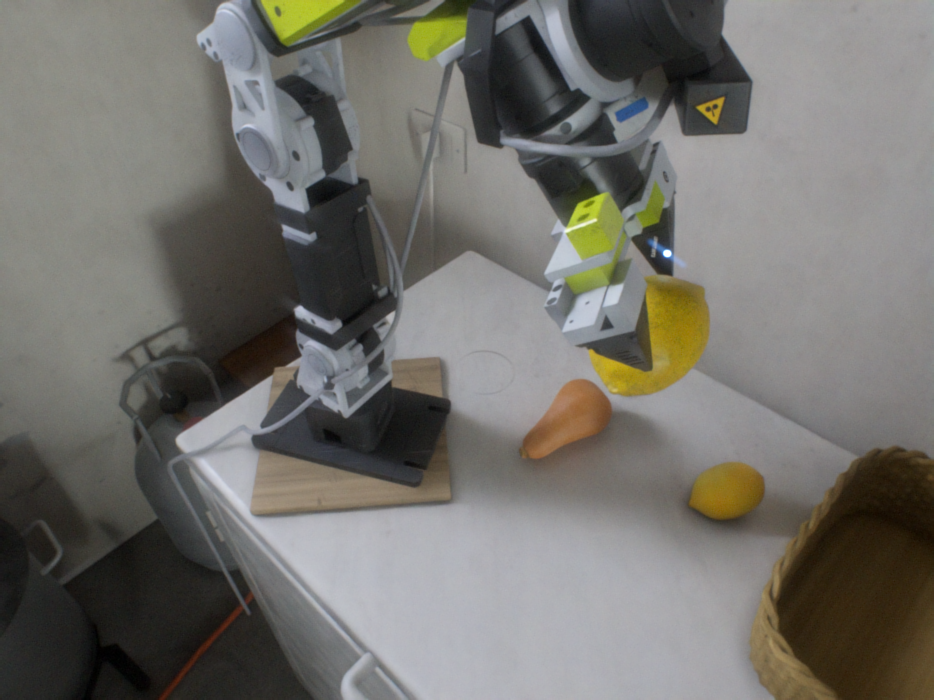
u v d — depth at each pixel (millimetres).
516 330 918
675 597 631
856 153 644
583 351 887
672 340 417
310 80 501
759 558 660
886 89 597
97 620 1459
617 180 370
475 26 324
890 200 644
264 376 1477
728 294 837
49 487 1373
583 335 344
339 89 510
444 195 1135
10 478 1294
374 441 735
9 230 1083
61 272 1184
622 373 426
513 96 347
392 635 605
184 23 1141
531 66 337
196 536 1396
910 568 644
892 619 606
